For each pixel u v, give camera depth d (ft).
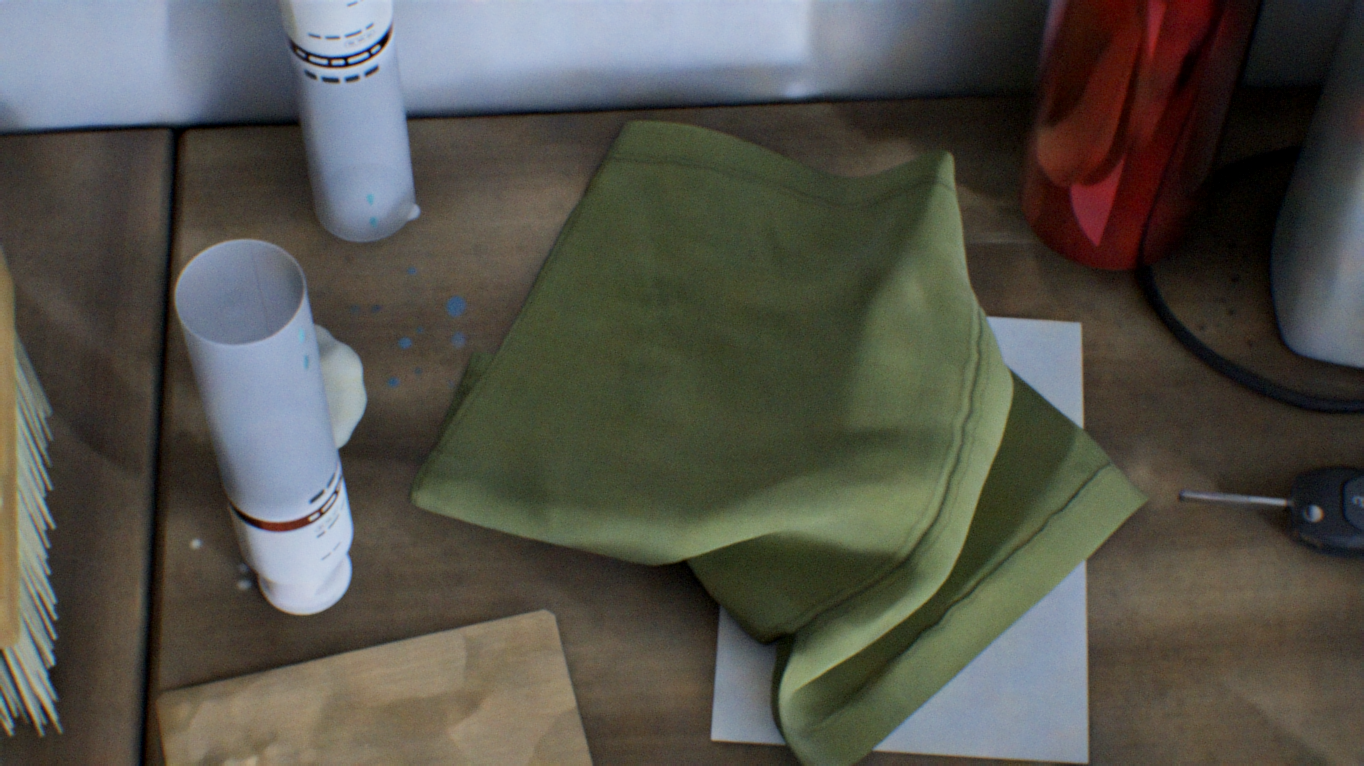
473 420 2.999
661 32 3.196
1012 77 3.314
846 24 3.206
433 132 3.269
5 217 3.186
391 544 2.943
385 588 2.912
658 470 2.906
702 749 2.811
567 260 3.152
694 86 3.289
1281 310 3.105
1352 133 2.794
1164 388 3.078
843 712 2.824
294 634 2.878
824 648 2.797
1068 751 2.813
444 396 3.054
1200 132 2.912
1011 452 3.010
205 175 3.226
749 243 3.112
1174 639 2.894
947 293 3.021
